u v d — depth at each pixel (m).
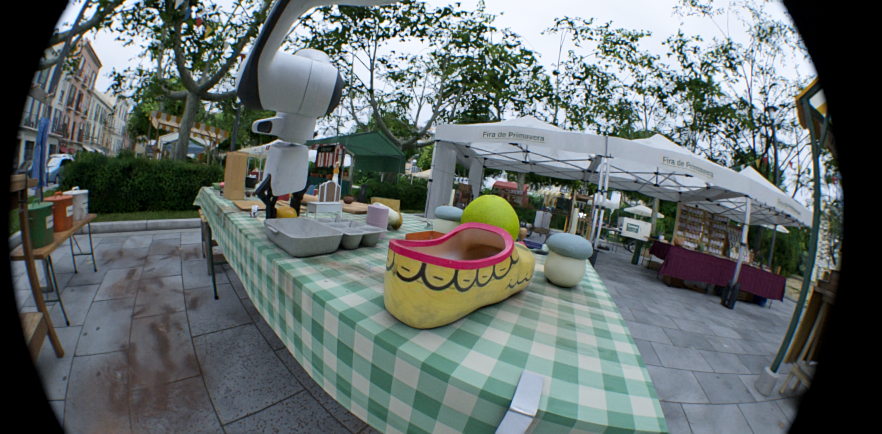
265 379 0.692
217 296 1.088
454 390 0.141
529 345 0.186
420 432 0.158
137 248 1.128
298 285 0.247
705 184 2.510
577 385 0.127
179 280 1.072
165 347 0.531
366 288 0.269
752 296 1.288
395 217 0.654
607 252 5.693
